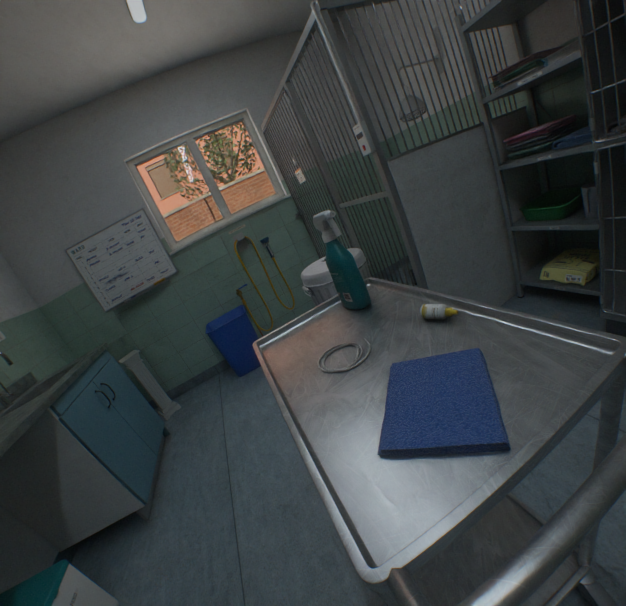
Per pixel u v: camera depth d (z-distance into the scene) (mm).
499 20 1187
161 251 2361
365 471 330
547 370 330
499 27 1377
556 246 1751
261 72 2293
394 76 2234
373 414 413
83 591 880
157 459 1808
